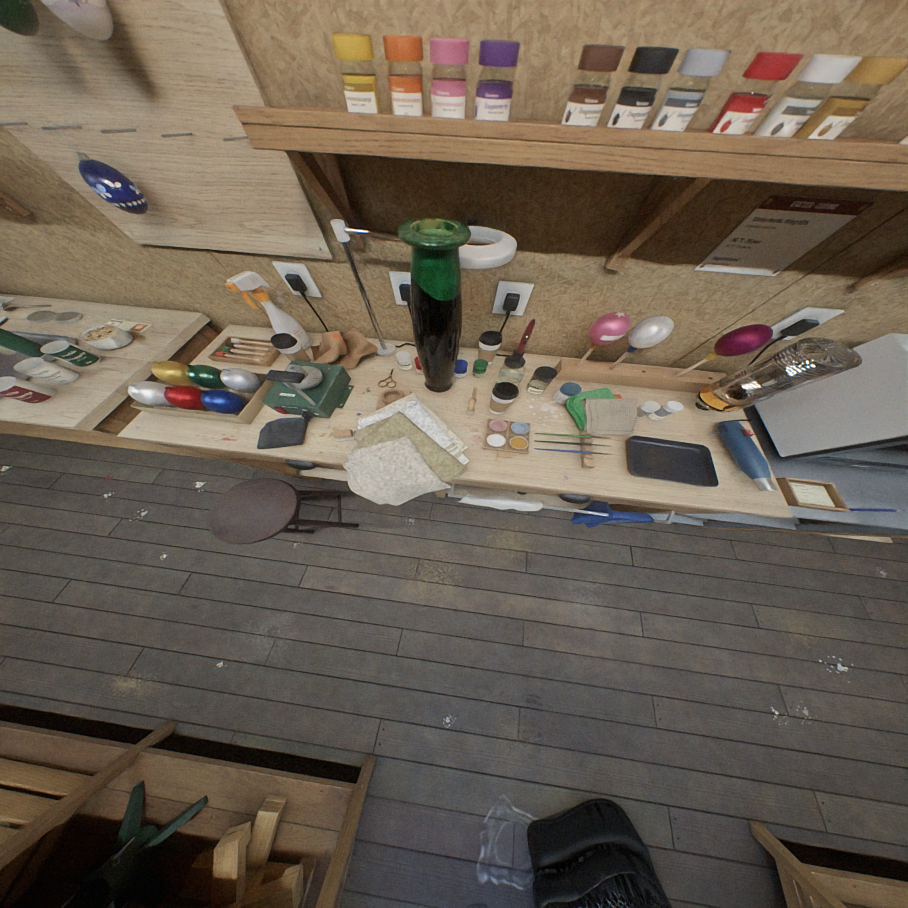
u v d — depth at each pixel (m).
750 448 0.514
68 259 0.593
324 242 0.469
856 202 0.336
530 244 0.437
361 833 0.797
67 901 0.608
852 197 0.333
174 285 0.631
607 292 0.505
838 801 0.848
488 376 0.664
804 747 0.909
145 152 0.372
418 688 0.968
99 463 1.402
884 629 1.089
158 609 1.076
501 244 0.364
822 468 0.612
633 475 0.522
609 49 0.212
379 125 0.255
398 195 0.392
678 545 1.244
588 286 0.498
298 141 0.274
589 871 0.686
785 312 0.500
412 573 1.161
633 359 0.684
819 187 0.328
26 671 0.971
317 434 0.567
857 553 1.241
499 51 0.219
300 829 0.729
